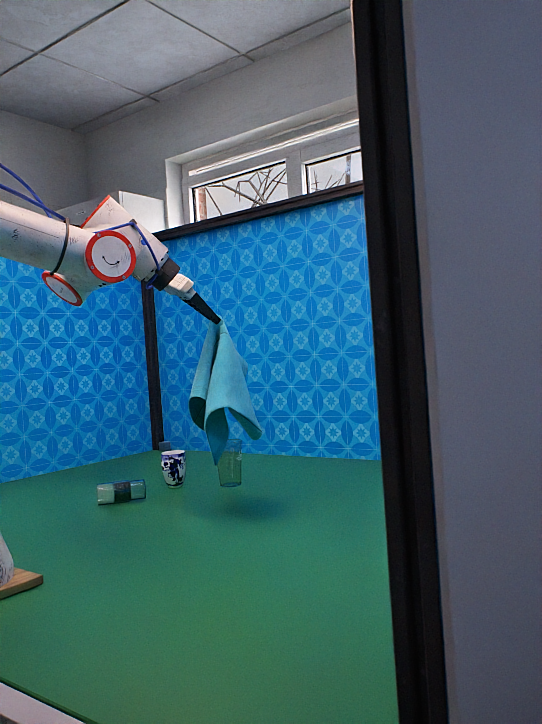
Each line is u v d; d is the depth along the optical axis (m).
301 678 0.558
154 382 2.080
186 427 2.037
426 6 0.334
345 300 1.658
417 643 0.342
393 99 0.328
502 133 0.439
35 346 1.764
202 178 3.222
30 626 0.713
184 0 2.334
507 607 0.396
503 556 0.394
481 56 0.408
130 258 0.953
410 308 0.328
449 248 0.344
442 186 0.340
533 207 0.500
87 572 0.888
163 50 2.697
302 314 1.743
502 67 0.447
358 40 0.338
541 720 0.446
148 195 3.303
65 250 0.901
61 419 1.821
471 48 0.392
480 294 0.383
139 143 3.336
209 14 2.440
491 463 0.384
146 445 2.077
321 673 0.564
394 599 0.341
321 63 2.655
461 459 0.343
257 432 1.167
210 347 1.155
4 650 0.656
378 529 1.001
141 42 2.617
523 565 0.429
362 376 1.639
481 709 0.349
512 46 0.472
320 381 1.718
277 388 1.807
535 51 0.532
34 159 3.333
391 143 0.331
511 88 0.464
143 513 1.216
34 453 1.746
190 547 0.973
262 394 1.842
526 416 0.453
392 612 0.343
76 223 3.196
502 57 0.449
